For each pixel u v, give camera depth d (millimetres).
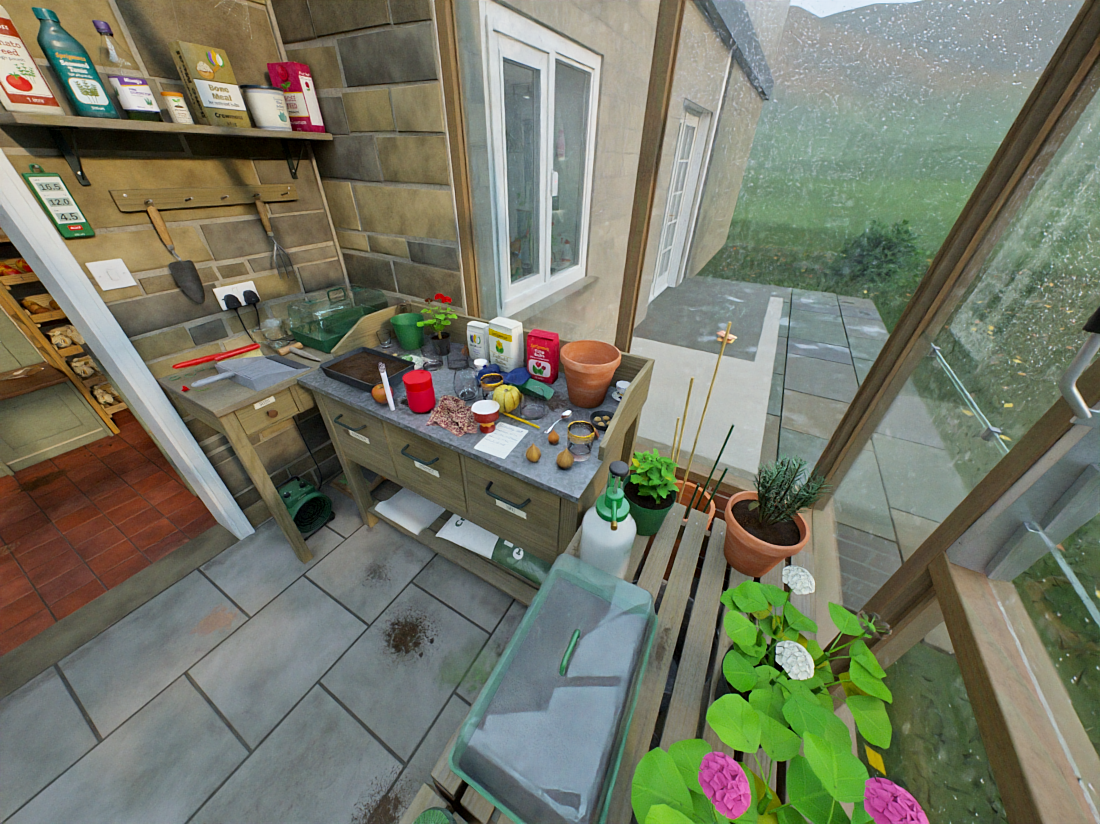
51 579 1689
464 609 1589
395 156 1439
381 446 1425
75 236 1154
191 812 1099
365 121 1430
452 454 1201
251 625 1529
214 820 1087
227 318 1569
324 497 1860
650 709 650
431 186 1431
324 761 1190
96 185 1176
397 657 1435
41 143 1077
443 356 1607
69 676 1380
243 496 1827
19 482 2181
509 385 1242
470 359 1586
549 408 1279
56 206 1106
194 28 1258
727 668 532
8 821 1087
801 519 813
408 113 1322
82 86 1027
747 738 411
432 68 1208
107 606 1587
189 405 1442
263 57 1428
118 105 1171
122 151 1206
